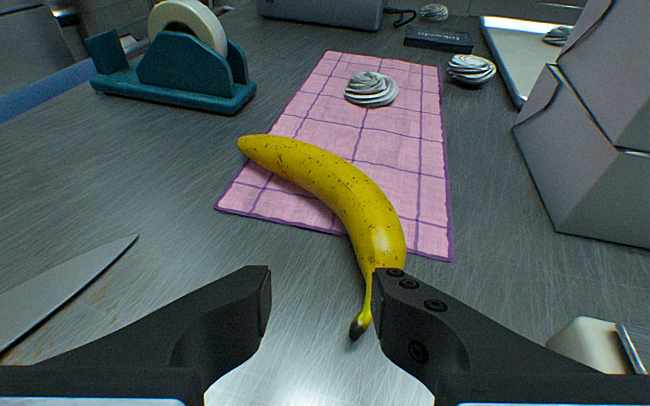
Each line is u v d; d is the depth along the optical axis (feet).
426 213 0.773
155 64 1.028
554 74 0.899
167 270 0.616
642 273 0.682
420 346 0.292
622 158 0.609
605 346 0.439
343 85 1.298
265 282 0.350
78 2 6.637
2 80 4.048
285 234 0.701
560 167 0.787
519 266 0.676
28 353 0.493
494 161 0.963
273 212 0.741
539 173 0.878
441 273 0.650
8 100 1.115
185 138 0.953
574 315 0.599
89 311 0.548
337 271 0.639
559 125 0.827
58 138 0.914
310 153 0.737
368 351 0.527
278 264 0.642
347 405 0.468
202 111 1.078
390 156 0.937
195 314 0.272
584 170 0.690
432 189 0.841
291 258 0.655
